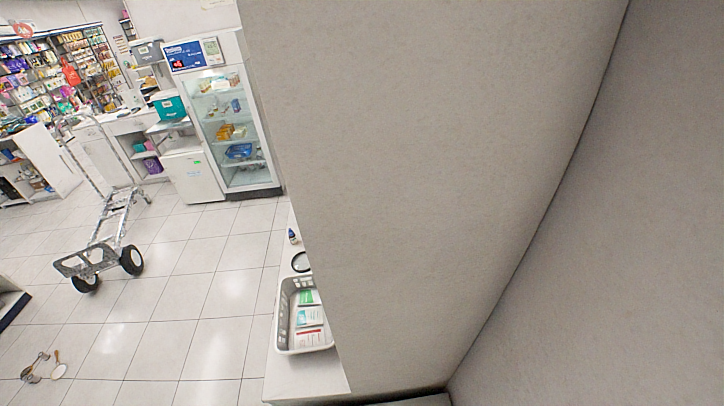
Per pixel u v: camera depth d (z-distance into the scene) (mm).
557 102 169
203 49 1801
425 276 288
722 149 98
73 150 4560
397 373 505
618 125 155
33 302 1861
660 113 125
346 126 170
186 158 2385
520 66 152
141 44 2027
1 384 1367
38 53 4375
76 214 2825
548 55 148
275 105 157
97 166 2889
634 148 146
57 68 4806
